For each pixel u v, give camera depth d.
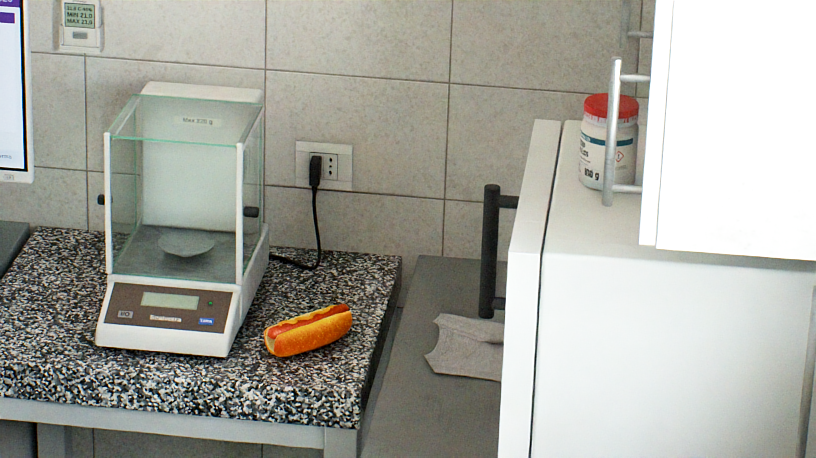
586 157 2.833
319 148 3.710
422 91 3.673
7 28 3.446
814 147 2.434
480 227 3.744
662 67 2.421
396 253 3.771
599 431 2.727
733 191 2.458
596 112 2.808
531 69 3.646
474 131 3.689
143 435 3.925
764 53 2.404
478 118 3.681
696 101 2.428
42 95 3.729
